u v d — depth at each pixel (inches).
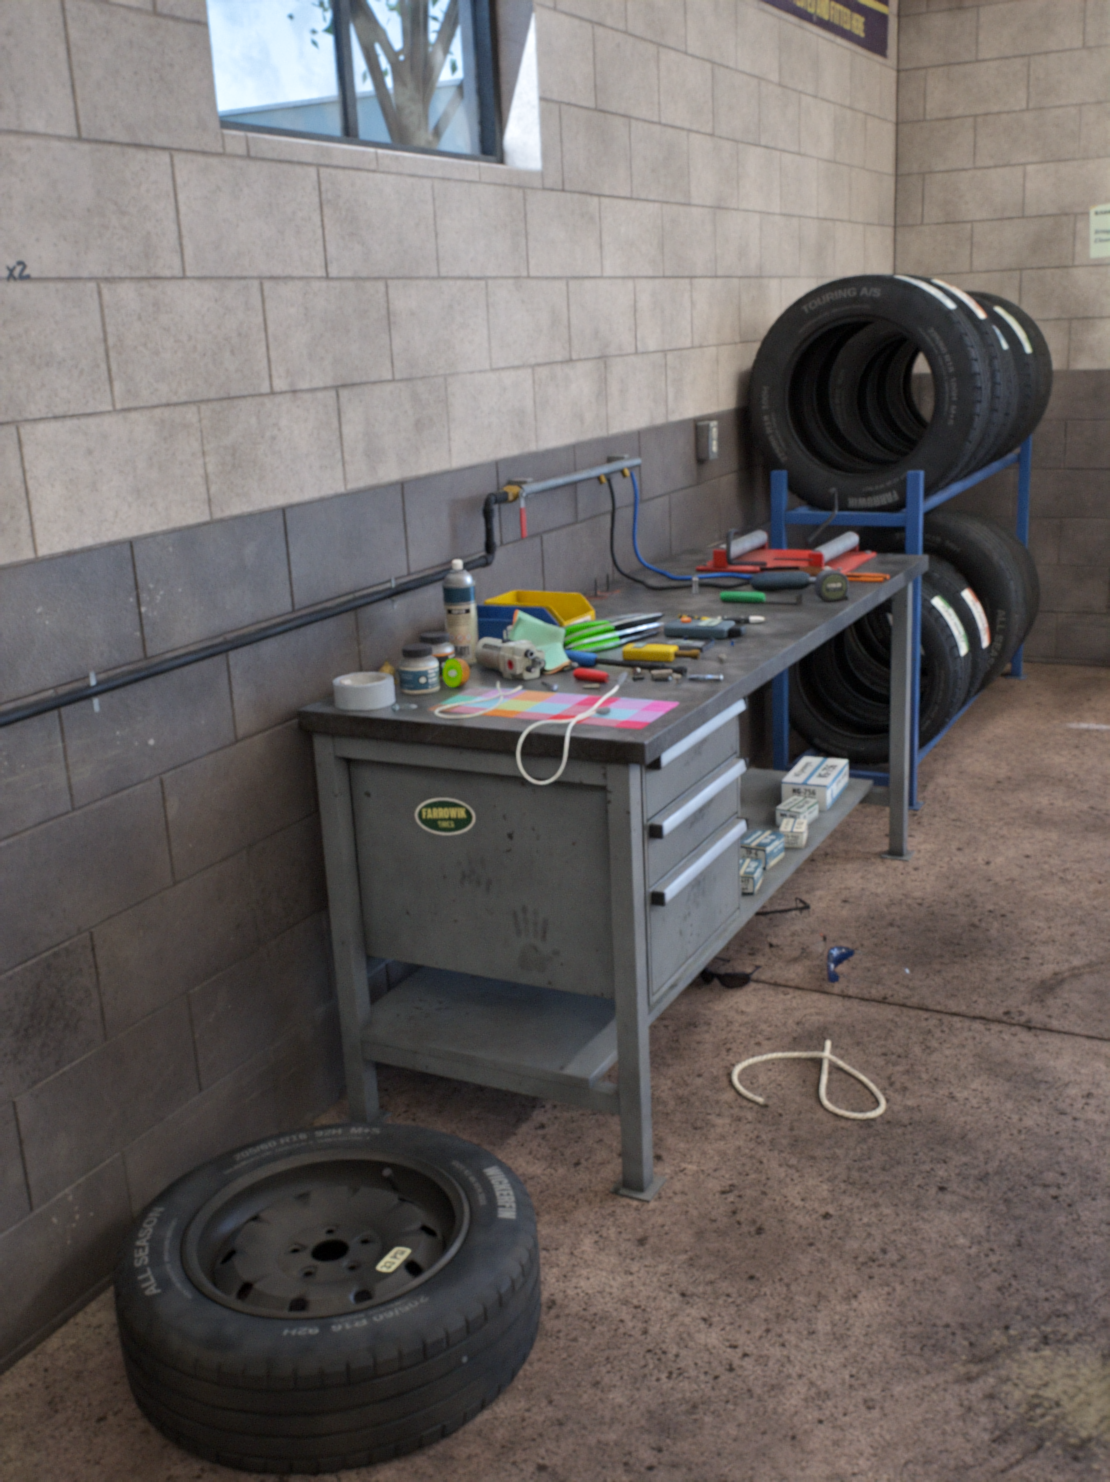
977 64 230.02
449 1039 111.62
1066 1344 88.25
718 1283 95.38
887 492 178.32
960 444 173.31
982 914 150.07
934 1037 125.65
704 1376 87.14
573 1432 83.28
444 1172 95.20
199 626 100.07
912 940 144.82
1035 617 226.45
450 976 122.34
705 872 110.36
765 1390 85.74
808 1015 130.64
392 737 103.80
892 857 166.04
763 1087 118.99
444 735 101.70
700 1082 120.25
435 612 126.64
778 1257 97.68
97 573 91.35
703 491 178.30
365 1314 81.73
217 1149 106.69
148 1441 84.21
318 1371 78.47
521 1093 119.93
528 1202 92.10
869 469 186.14
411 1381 80.09
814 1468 79.85
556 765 99.21
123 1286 85.74
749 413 184.23
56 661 89.00
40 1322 92.50
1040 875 159.34
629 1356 89.12
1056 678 239.89
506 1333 84.75
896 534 207.55
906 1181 105.37
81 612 90.45
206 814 102.38
